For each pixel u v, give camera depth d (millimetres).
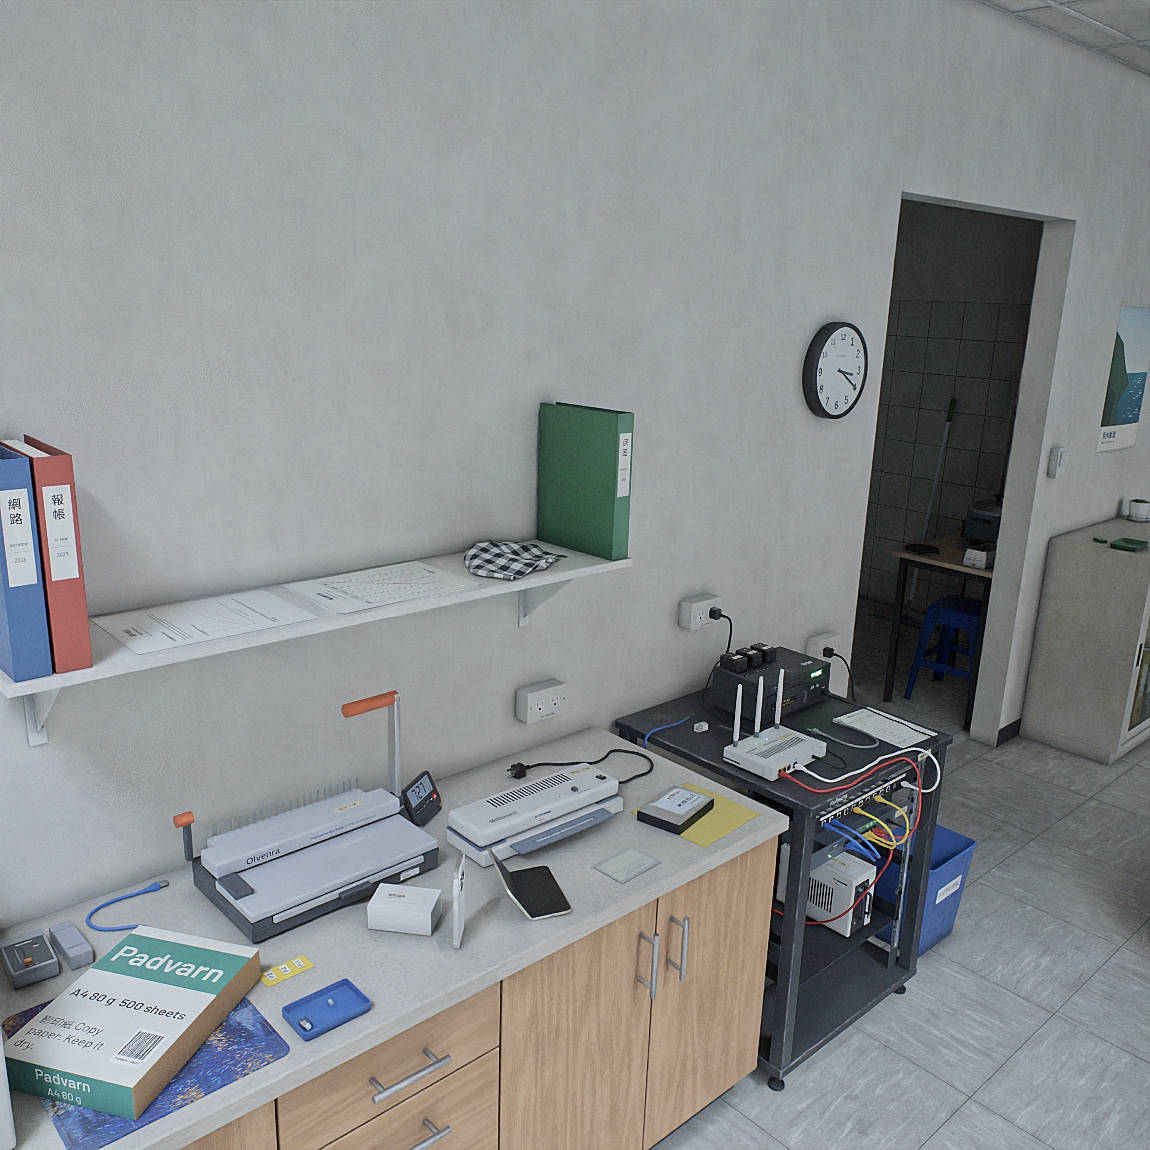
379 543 2039
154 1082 1357
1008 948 2978
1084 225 3823
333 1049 1465
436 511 2116
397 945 1700
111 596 1707
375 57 1812
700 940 2079
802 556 3049
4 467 1337
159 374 1681
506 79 2003
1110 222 3967
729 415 2680
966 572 4388
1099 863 3452
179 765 1855
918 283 5853
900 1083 2450
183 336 1694
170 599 1776
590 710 2566
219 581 1830
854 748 2483
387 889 1775
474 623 2250
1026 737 4433
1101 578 4098
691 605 2676
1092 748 4230
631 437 2108
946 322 5766
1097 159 3777
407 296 1960
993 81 3186
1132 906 3209
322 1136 1513
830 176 2746
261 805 1988
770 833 2128
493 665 2314
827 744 2500
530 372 2202
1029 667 4375
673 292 2442
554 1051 1838
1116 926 3103
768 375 2753
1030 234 5355
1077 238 3807
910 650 5497
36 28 1462
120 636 1596
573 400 2303
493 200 2044
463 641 2240
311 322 1840
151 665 1521
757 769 2315
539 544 2267
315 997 1560
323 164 1791
